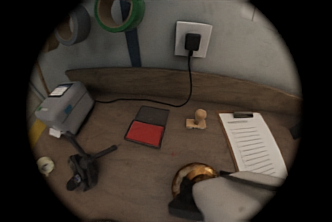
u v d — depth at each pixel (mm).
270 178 70
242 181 78
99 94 415
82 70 341
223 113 340
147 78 338
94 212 148
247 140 266
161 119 324
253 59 239
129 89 393
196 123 287
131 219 151
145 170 226
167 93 379
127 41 265
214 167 227
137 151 258
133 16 140
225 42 228
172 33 239
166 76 321
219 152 252
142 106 360
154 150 260
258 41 194
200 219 69
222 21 187
